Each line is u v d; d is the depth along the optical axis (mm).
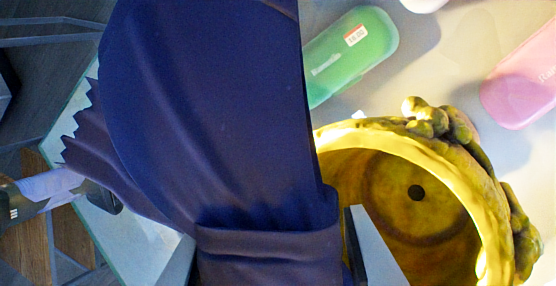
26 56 2225
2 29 2295
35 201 481
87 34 1569
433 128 249
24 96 2310
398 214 390
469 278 300
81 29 1961
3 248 1820
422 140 243
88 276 1872
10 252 1792
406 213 386
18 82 2289
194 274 110
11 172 2558
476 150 265
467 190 233
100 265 1943
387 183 388
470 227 345
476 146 266
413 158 244
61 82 2115
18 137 2430
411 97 264
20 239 1716
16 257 1773
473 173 236
